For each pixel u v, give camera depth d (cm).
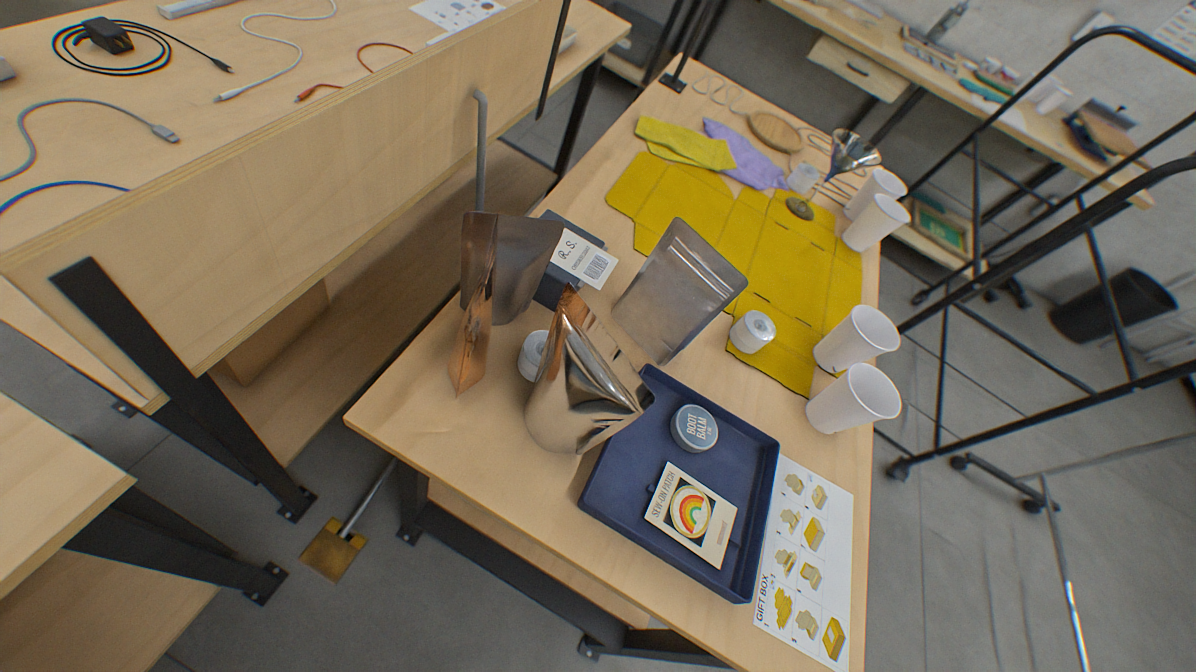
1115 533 203.1
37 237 33.5
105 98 68.7
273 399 105.1
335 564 116.3
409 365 59.7
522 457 57.4
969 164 273.6
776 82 288.3
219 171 42.0
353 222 65.0
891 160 289.8
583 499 54.0
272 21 90.1
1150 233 258.7
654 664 124.6
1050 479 209.9
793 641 54.8
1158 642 177.5
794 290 91.1
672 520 57.3
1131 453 157.4
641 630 96.3
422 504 99.7
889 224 98.0
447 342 63.1
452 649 113.8
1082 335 277.6
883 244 281.0
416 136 67.6
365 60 91.9
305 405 106.4
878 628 148.2
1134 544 202.7
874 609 151.3
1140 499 220.5
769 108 134.9
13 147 60.3
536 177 174.3
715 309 61.4
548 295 68.7
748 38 279.1
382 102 56.9
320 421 105.4
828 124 291.5
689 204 96.6
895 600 155.2
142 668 76.6
